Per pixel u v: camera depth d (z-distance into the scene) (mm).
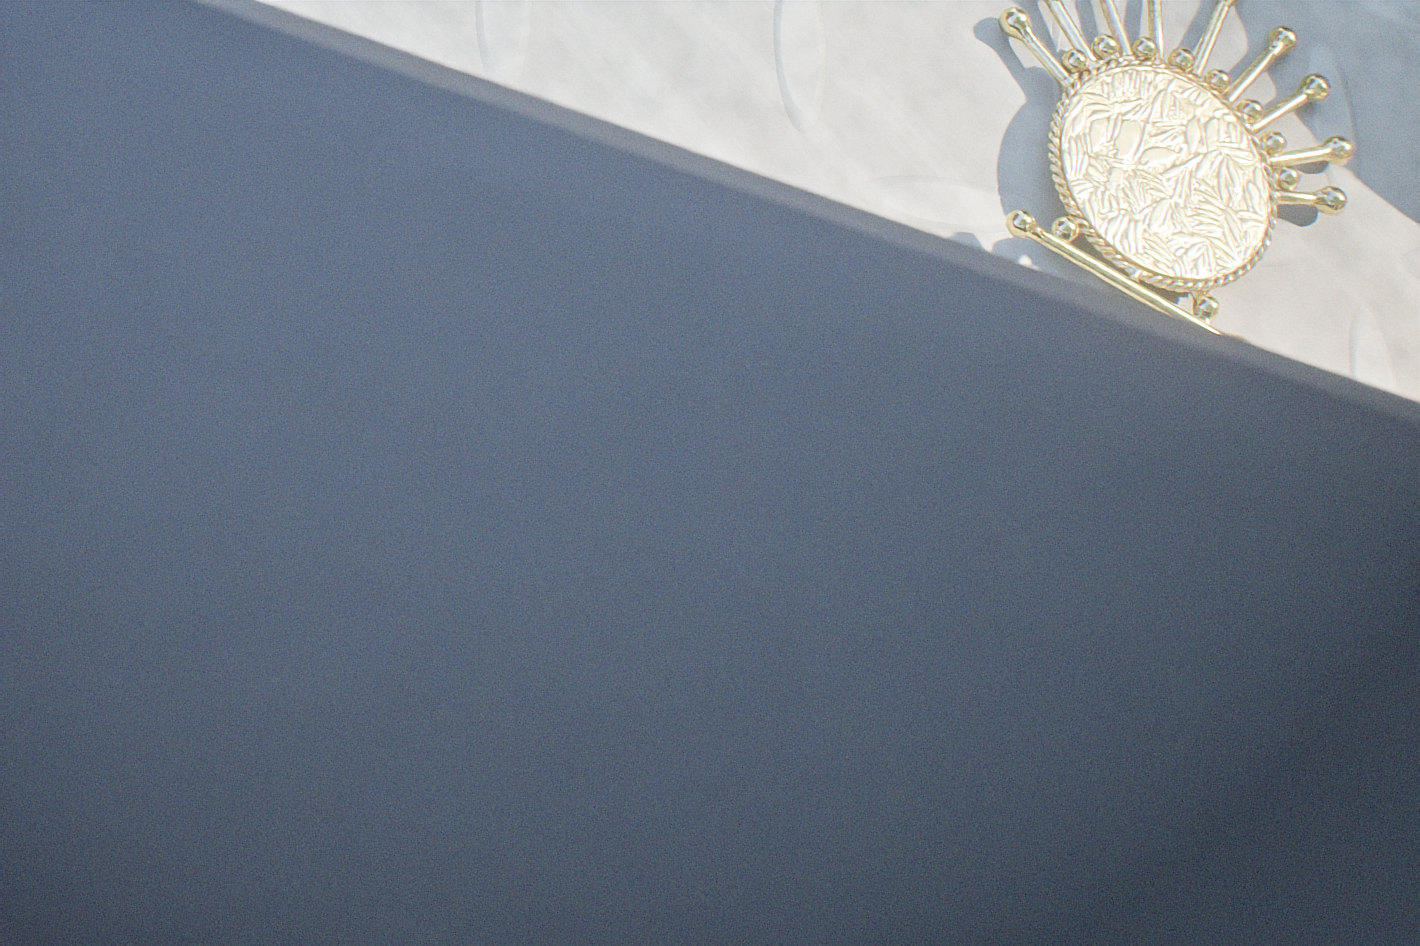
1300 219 339
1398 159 350
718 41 322
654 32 320
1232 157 332
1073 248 316
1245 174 332
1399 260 341
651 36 319
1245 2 354
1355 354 332
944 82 331
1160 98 333
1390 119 352
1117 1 347
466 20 312
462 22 312
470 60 309
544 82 311
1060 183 321
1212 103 336
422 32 309
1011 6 340
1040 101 334
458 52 309
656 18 321
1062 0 343
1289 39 348
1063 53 339
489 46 311
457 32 311
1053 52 339
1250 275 332
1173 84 335
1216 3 350
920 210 320
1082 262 316
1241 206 329
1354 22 359
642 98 315
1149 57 337
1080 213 319
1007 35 336
